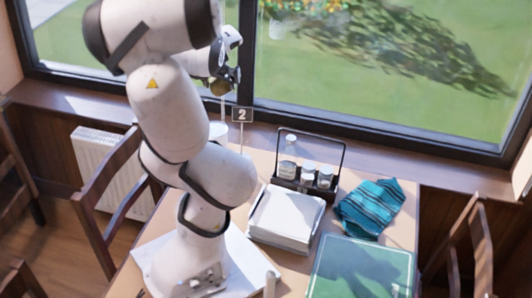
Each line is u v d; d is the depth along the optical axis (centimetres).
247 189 86.1
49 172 217.8
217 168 84.9
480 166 172.9
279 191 130.0
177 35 65.2
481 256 111.7
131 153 139.7
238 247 117.9
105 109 187.7
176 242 103.8
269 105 185.3
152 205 194.2
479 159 172.2
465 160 174.1
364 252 120.3
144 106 66.6
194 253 101.1
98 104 190.3
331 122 180.0
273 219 121.7
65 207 222.5
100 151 180.6
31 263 194.6
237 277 110.8
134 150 141.1
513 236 170.9
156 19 63.7
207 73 106.3
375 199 134.0
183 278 101.6
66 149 203.2
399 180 143.7
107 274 133.3
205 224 95.2
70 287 187.3
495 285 183.0
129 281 109.5
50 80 201.2
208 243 99.9
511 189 163.5
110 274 132.7
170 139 72.8
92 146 179.5
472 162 173.9
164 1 63.8
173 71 66.5
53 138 200.8
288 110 183.3
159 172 87.8
